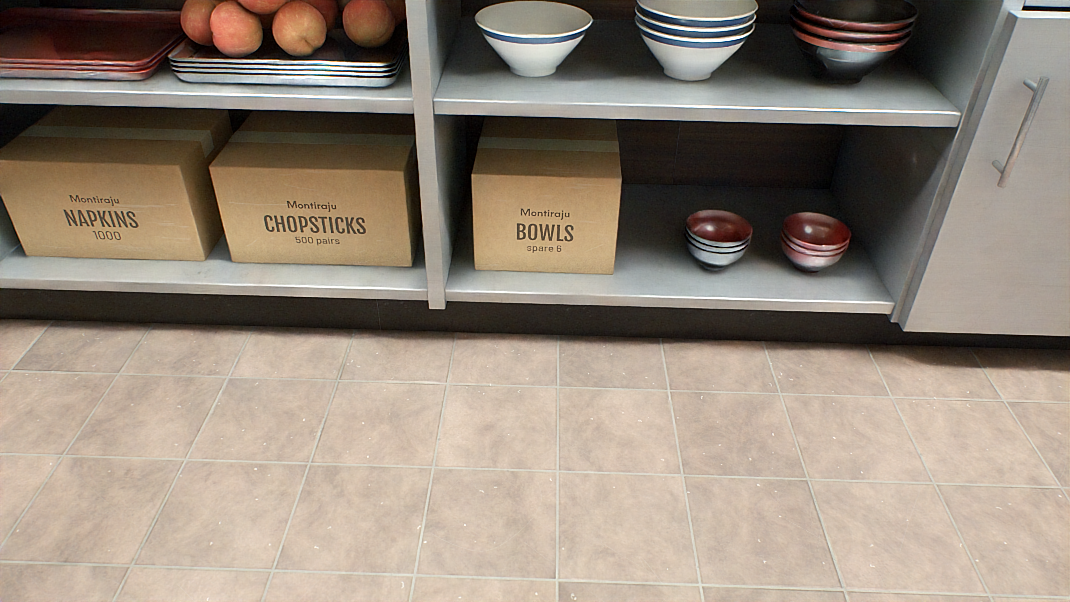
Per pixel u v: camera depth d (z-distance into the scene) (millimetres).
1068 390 1449
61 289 1457
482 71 1325
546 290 1438
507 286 1446
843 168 1693
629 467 1282
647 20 1235
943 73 1274
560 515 1202
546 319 1535
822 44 1233
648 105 1219
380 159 1411
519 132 1513
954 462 1302
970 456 1313
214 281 1445
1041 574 1131
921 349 1539
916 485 1261
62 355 1486
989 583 1118
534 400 1406
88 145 1439
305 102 1232
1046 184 1237
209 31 1278
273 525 1180
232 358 1486
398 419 1363
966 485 1263
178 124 1519
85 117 1539
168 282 1442
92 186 1409
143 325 1563
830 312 1506
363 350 1511
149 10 1572
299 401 1395
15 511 1193
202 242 1482
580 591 1097
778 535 1179
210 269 1477
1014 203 1258
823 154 1727
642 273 1487
